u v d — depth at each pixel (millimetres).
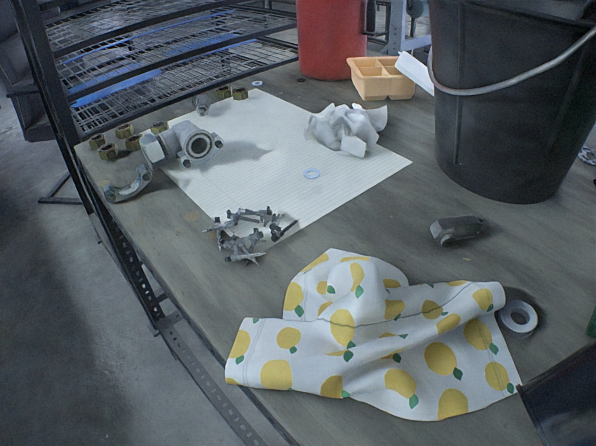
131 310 1332
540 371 316
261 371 323
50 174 2092
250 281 426
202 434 991
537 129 407
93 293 1394
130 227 504
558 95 367
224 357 361
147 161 632
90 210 1520
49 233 1677
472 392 307
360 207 513
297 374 312
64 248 1593
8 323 1272
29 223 1745
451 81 454
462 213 494
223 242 462
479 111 438
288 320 378
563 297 378
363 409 310
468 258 434
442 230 436
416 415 296
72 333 1250
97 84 774
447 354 339
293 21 1079
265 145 644
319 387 309
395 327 363
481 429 284
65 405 1035
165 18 800
